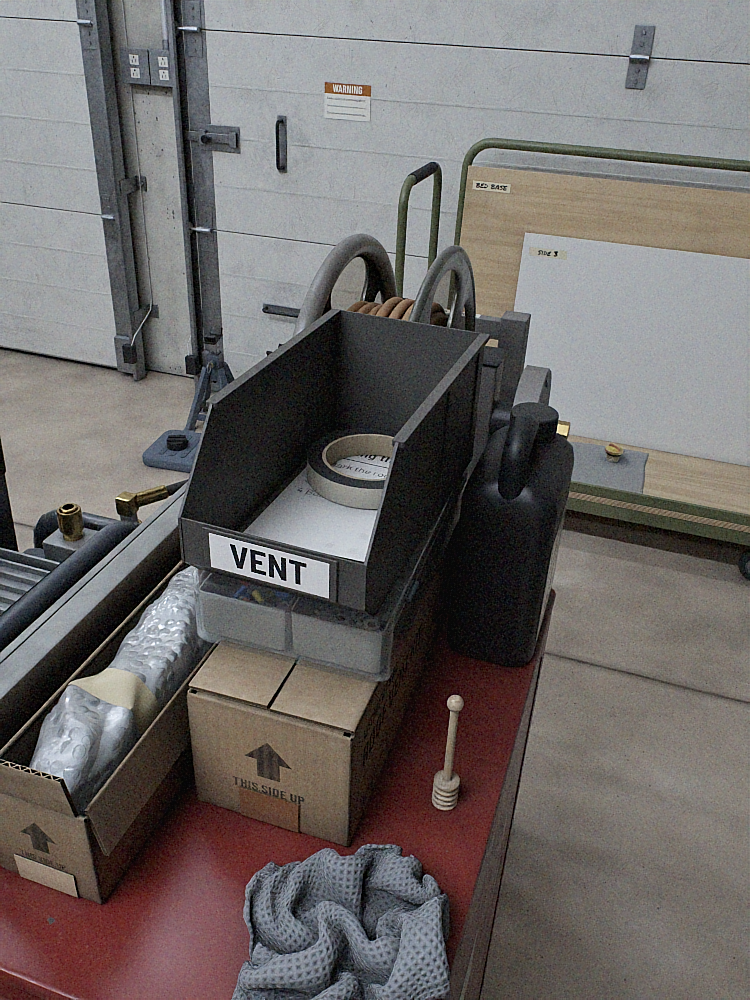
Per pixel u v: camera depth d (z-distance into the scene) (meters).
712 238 2.346
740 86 2.282
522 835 1.626
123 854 0.607
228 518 0.662
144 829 0.631
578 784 1.735
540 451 0.785
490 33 2.416
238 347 3.185
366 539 0.672
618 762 1.789
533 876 1.552
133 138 3.003
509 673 0.813
